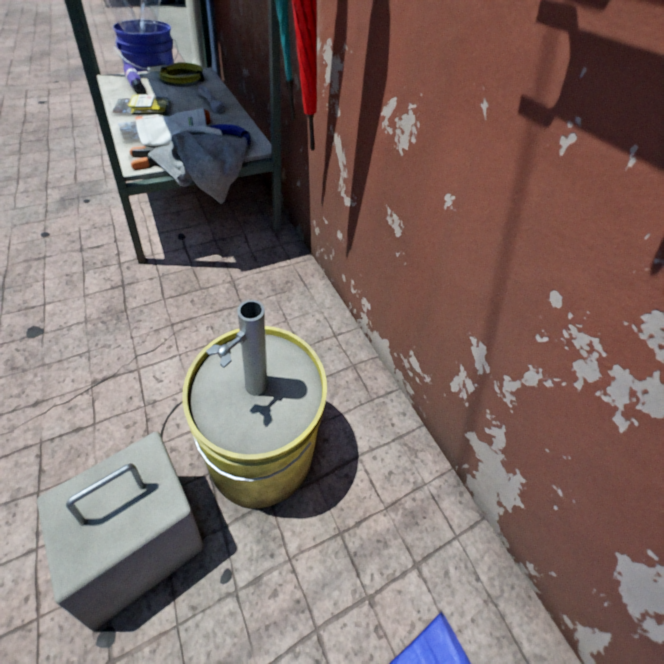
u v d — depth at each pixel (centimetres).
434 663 63.2
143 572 62.7
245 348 63.5
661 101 38.8
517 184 55.5
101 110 96.1
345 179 100.2
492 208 60.4
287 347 80.0
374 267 97.0
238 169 118.6
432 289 78.3
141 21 189.8
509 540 74.4
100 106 95.5
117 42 177.5
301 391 73.0
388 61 74.6
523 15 49.3
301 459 72.2
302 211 132.0
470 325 70.7
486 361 69.1
